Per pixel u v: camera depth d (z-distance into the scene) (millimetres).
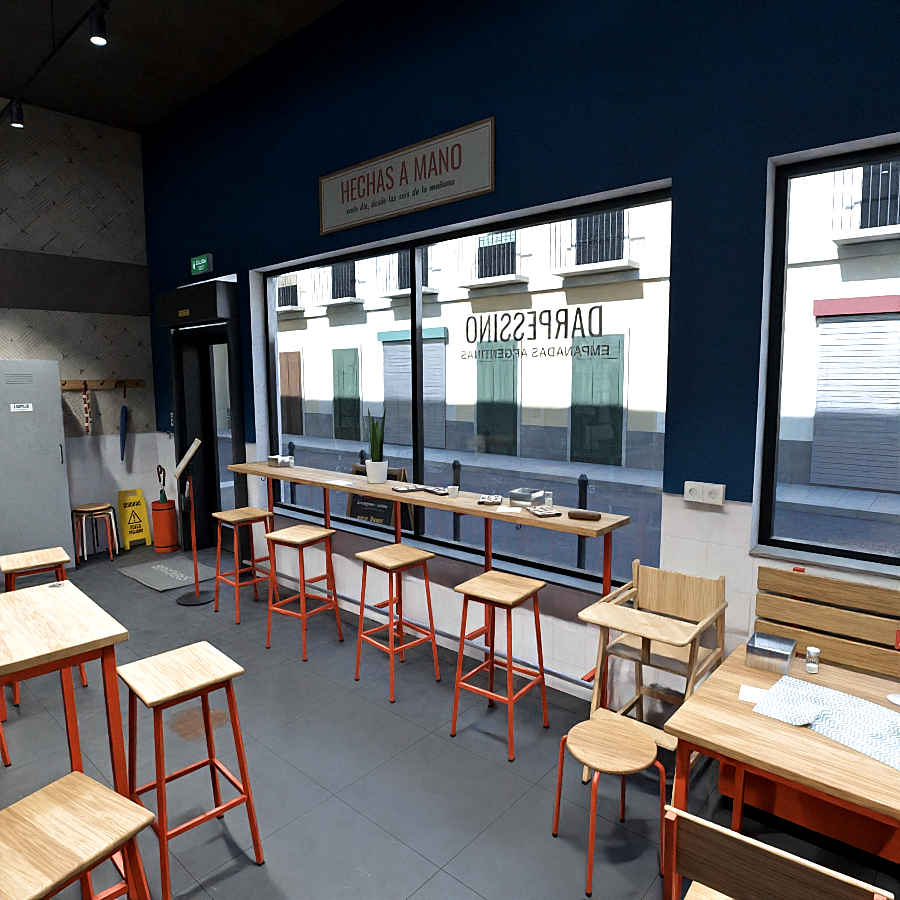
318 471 4438
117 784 1647
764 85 2395
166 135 5672
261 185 4724
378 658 3736
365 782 2574
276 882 2043
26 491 5076
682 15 2571
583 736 2140
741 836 1162
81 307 5719
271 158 4606
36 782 2542
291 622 4292
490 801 2452
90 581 5152
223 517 4273
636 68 2727
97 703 3193
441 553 3823
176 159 5583
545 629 3361
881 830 1998
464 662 3677
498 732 2941
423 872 2090
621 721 2231
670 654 2529
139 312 6130
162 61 4629
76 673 3521
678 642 2163
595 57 2848
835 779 1445
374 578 4276
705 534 2735
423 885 2034
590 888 1975
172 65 4695
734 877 1184
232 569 5489
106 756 2736
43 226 5450
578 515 2886
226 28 4204
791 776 1486
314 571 4743
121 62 4621
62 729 2945
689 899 1434
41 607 1772
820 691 1858
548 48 3004
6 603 1801
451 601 3809
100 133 5741
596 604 2542
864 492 8834
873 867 2048
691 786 2522
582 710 3129
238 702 3220
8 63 4558
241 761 2066
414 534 4156
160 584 5058
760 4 2370
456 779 2592
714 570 2723
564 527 2799
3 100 5127
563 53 2954
